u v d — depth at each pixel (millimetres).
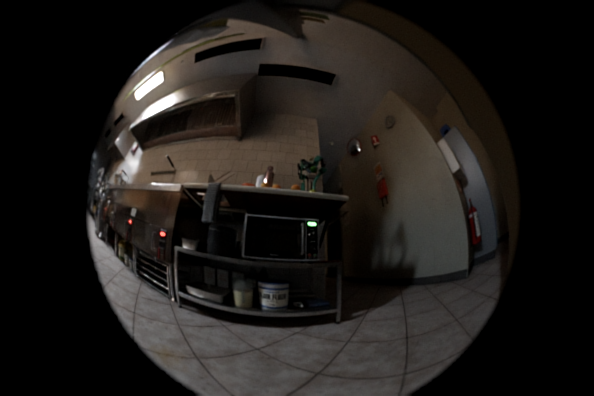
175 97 971
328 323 722
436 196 1097
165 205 708
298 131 2268
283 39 844
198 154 1712
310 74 1518
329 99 2059
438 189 1065
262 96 1955
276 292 740
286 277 1439
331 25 538
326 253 4249
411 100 1594
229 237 831
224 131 1856
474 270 436
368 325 582
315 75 1534
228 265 1337
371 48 867
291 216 1366
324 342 464
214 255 703
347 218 3253
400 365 113
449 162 903
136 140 975
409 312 555
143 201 631
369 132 2437
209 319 523
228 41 631
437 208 1078
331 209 1173
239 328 539
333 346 413
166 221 676
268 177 1080
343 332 557
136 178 1199
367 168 2572
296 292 1229
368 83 1578
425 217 1254
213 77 1264
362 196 2720
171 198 741
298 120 2398
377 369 151
